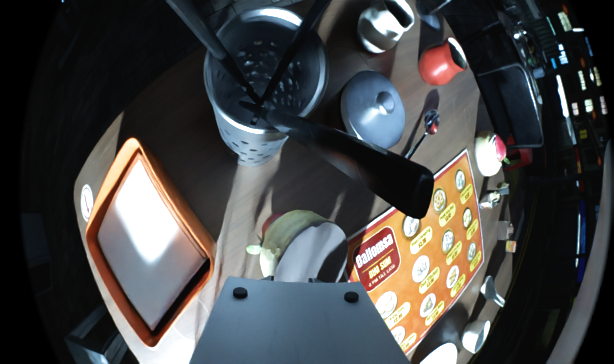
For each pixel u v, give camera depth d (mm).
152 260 164
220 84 165
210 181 234
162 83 216
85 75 583
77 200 152
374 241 288
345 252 223
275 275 180
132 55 774
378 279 288
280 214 231
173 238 173
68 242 503
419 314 310
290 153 263
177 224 175
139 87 803
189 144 228
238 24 123
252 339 62
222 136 179
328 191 274
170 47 860
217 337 59
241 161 221
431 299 319
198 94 232
